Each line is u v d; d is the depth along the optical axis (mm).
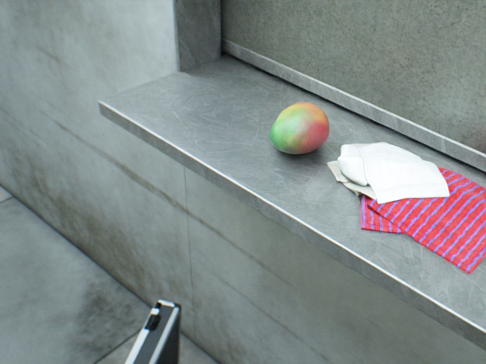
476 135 1038
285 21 1210
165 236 1606
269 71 1291
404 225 889
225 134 1070
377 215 908
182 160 1019
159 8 1223
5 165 2156
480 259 854
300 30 1194
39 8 1535
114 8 1324
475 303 783
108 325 1774
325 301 1271
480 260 852
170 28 1227
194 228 1492
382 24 1067
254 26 1271
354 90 1169
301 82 1244
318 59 1195
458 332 772
